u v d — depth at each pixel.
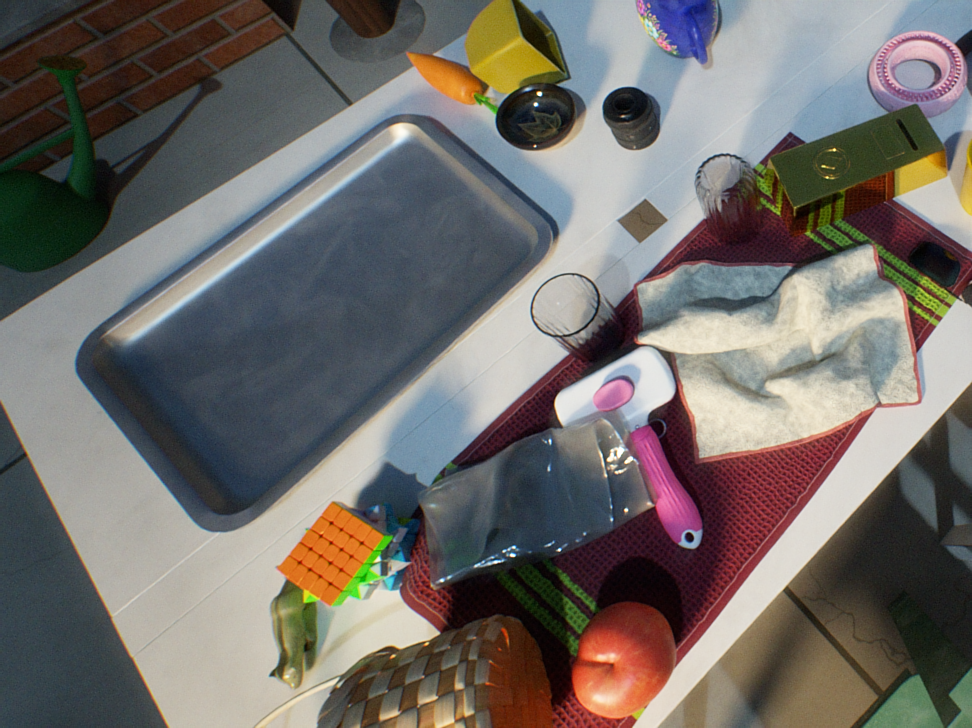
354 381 0.674
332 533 0.558
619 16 0.885
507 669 0.494
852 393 0.630
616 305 0.713
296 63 1.751
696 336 0.650
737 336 0.653
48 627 1.206
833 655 1.191
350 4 1.668
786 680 1.174
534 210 0.736
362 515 0.577
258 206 0.762
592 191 0.772
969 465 1.330
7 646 1.191
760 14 0.887
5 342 0.693
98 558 0.609
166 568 0.605
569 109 0.791
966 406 1.380
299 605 0.577
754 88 0.835
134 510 0.626
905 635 0.973
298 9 1.830
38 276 1.494
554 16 0.885
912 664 1.185
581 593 0.595
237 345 0.690
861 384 0.634
